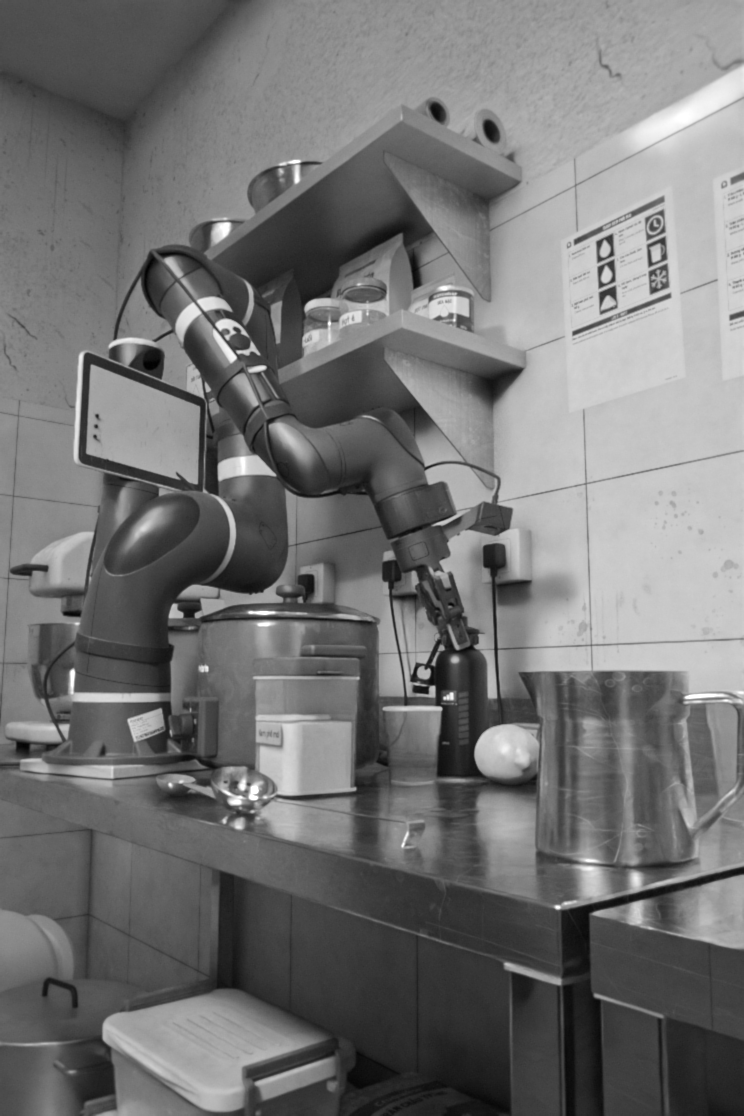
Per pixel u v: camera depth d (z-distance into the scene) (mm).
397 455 1232
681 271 1304
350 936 1748
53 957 2352
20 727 1664
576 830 616
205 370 1263
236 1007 1216
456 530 1264
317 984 1815
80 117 2998
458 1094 1349
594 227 1436
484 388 1570
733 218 1244
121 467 1279
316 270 1917
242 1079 973
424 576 1253
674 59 1351
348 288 1532
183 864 2290
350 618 1175
